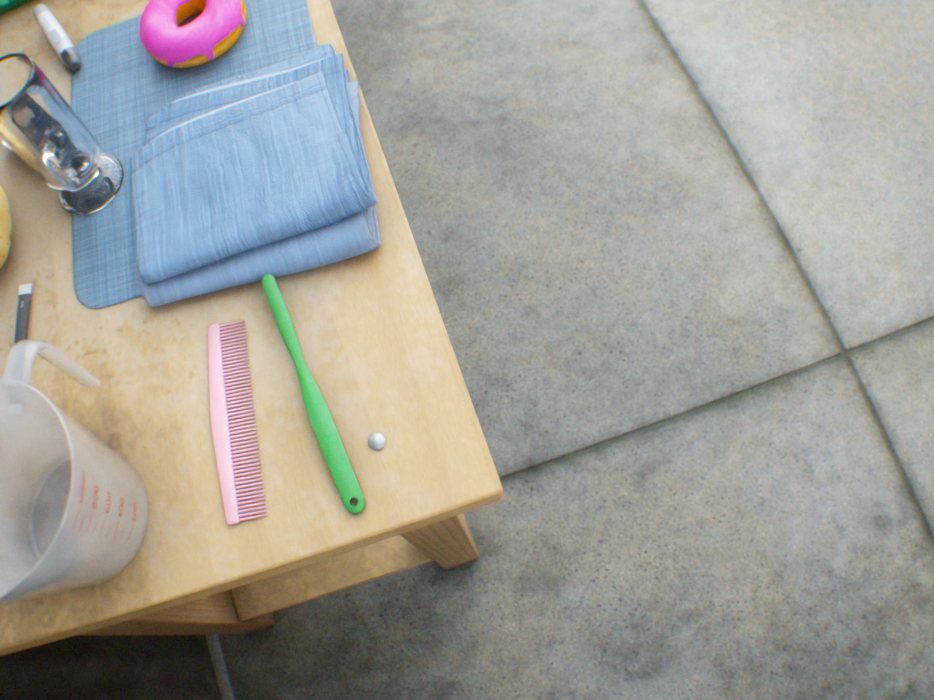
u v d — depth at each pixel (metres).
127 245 0.568
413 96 1.524
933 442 1.209
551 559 1.191
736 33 1.540
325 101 0.580
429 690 1.131
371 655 1.155
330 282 0.546
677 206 1.397
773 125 1.450
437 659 1.147
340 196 0.528
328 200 0.528
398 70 1.552
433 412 0.508
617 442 1.252
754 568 1.162
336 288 0.544
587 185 1.424
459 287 1.365
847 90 1.474
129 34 0.652
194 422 0.516
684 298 1.331
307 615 1.182
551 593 1.172
